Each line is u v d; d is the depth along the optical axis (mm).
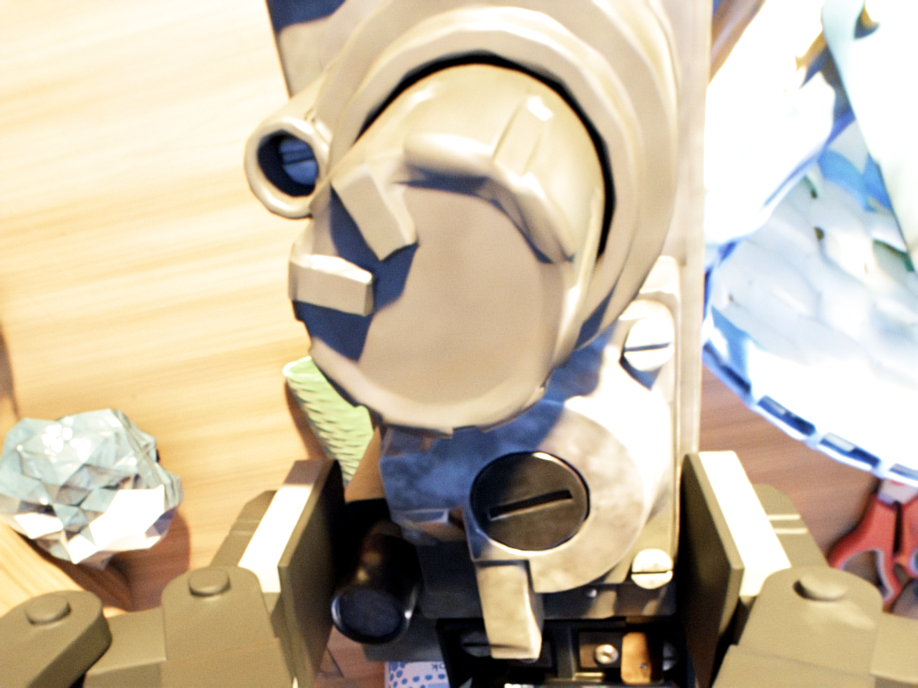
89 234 302
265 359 352
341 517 140
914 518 434
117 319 333
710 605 110
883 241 273
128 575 480
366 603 132
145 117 268
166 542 455
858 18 155
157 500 377
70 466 355
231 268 315
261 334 341
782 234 245
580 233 59
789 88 175
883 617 96
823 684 72
